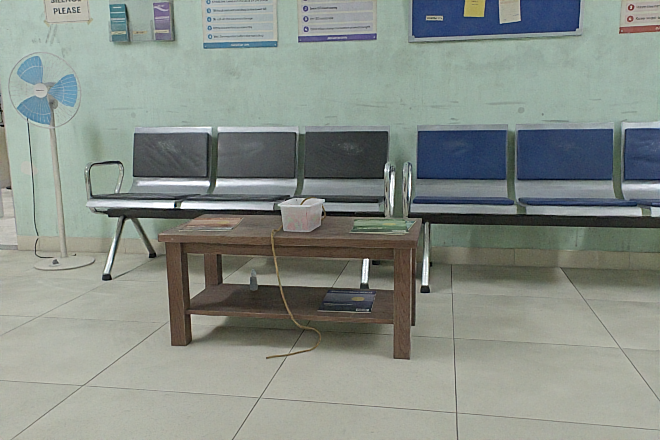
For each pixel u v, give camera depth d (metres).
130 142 3.750
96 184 3.841
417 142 3.366
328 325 2.512
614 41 3.163
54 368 2.130
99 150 3.797
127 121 3.730
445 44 3.315
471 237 3.471
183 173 3.579
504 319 2.562
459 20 3.269
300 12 3.420
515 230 3.419
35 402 1.882
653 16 3.107
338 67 3.441
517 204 3.392
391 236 2.124
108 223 3.874
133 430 1.703
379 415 1.764
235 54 3.535
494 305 2.747
